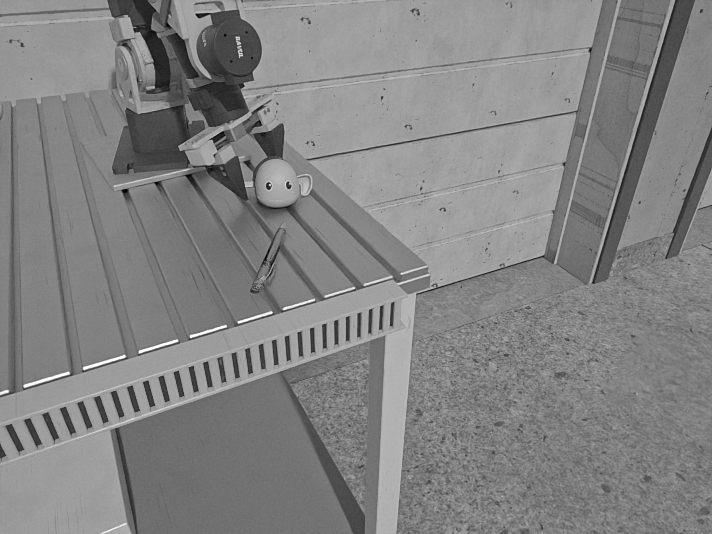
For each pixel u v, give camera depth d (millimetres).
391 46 1430
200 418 1185
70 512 885
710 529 1224
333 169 1536
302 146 1458
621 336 1772
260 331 500
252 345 487
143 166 762
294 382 1594
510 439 1427
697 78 1717
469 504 1271
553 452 1394
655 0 1530
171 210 715
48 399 430
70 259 594
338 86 1419
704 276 2063
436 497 1286
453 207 1814
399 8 1388
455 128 1656
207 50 579
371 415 734
